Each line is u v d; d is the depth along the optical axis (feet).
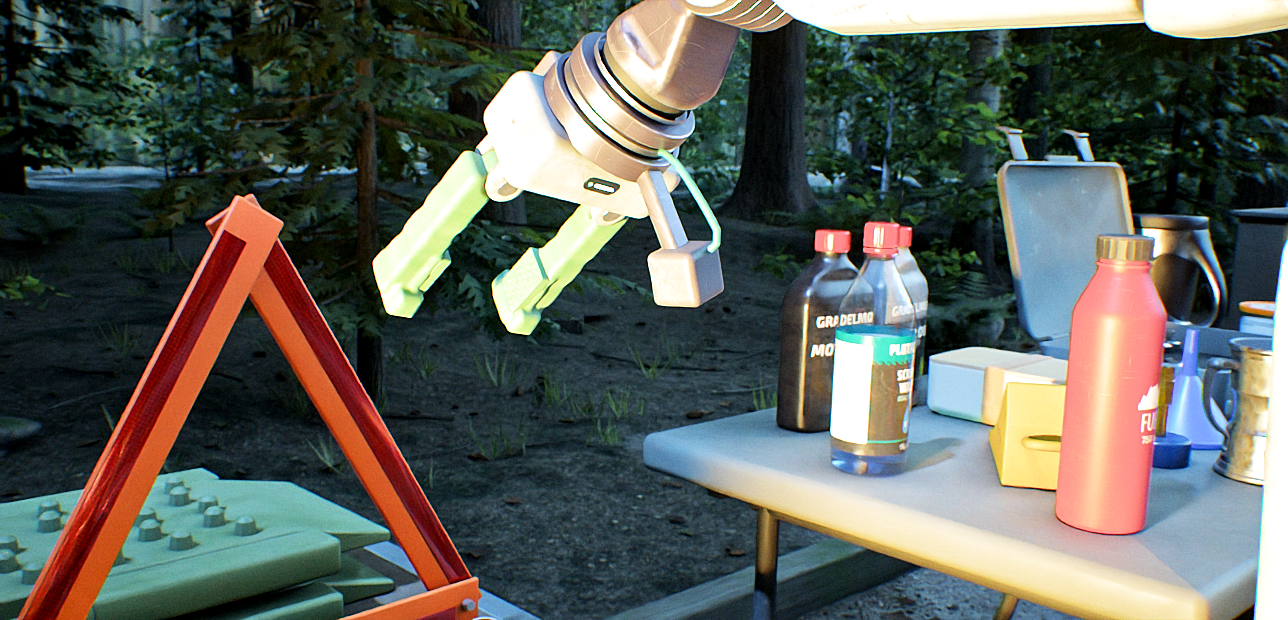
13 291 9.989
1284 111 30.108
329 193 12.603
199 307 2.633
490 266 12.354
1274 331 1.097
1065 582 2.985
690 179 1.615
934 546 3.268
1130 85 26.362
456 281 13.212
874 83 18.538
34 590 2.460
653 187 1.640
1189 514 3.368
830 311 4.149
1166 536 3.167
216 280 2.653
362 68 12.851
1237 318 8.861
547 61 1.742
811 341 4.134
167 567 3.146
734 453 3.903
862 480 3.625
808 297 4.117
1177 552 3.041
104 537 2.547
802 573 8.540
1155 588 2.823
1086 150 5.713
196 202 11.369
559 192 1.675
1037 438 3.548
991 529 3.186
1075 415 3.183
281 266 2.815
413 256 1.766
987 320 18.569
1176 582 2.826
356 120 12.351
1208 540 3.143
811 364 4.148
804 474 3.675
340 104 12.582
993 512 3.338
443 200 1.710
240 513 3.608
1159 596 2.810
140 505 2.596
